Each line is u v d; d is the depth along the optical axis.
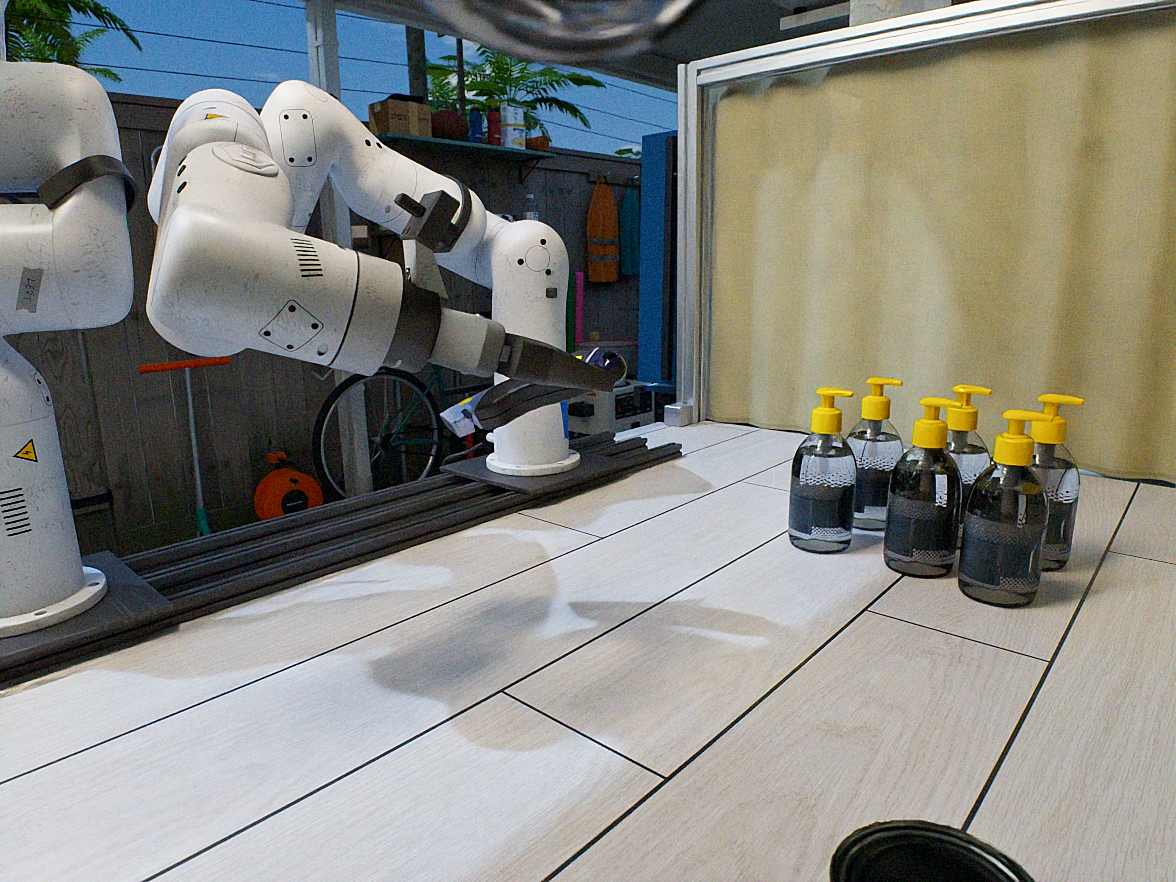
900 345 1.140
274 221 0.435
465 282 4.002
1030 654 0.527
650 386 2.343
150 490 2.992
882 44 1.010
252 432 3.272
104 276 0.524
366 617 0.614
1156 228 0.881
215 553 0.748
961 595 0.628
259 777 0.415
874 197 1.117
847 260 1.153
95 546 2.895
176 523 3.068
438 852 0.359
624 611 0.617
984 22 0.920
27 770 0.417
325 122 0.753
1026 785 0.391
